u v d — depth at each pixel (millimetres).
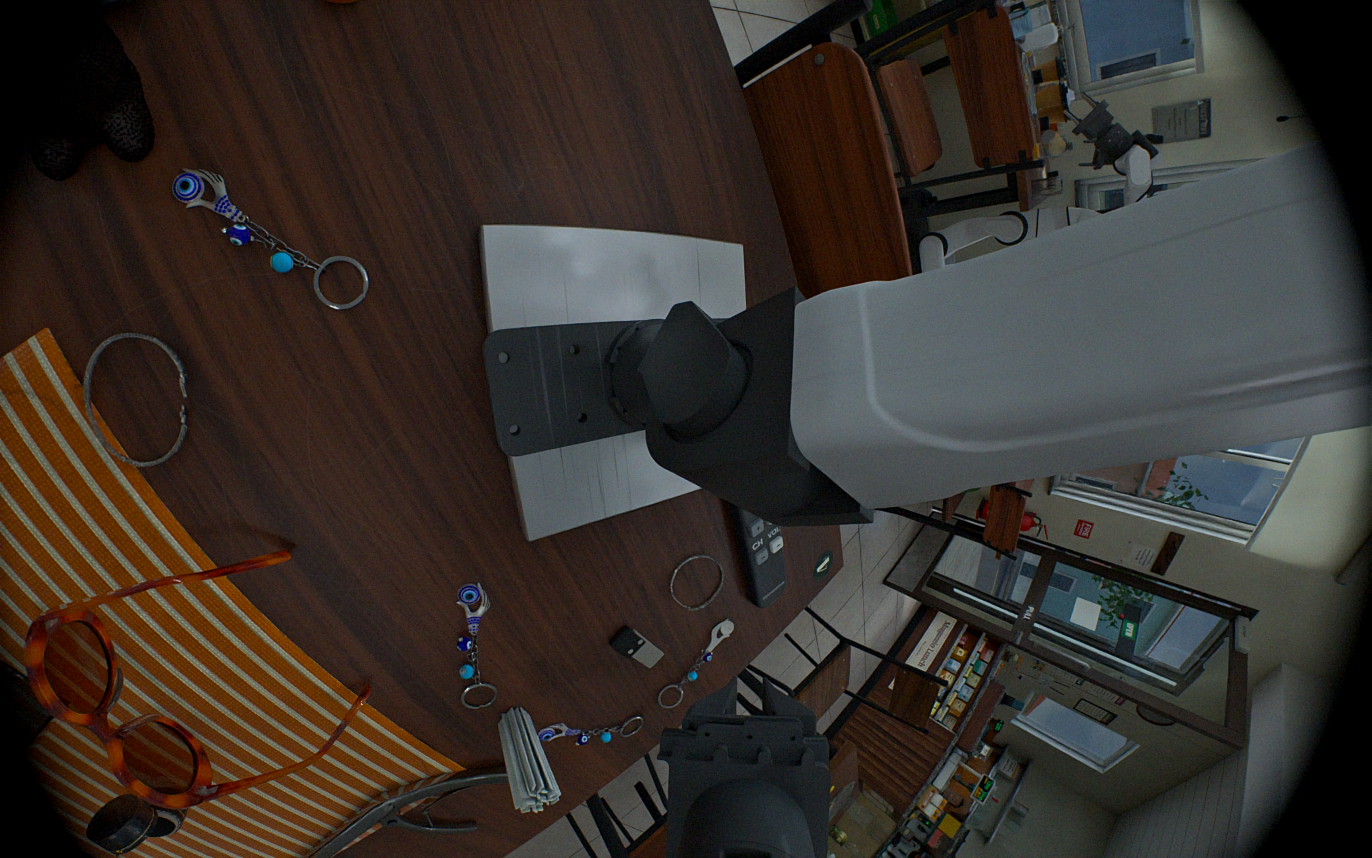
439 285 180
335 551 172
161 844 105
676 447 124
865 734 2535
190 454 123
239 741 142
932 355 76
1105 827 2009
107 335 92
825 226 339
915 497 104
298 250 137
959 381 70
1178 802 1345
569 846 1348
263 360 138
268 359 139
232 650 140
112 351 94
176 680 121
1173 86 647
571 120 194
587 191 211
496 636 236
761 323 119
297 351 147
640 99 213
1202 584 1207
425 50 141
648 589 302
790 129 300
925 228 1604
